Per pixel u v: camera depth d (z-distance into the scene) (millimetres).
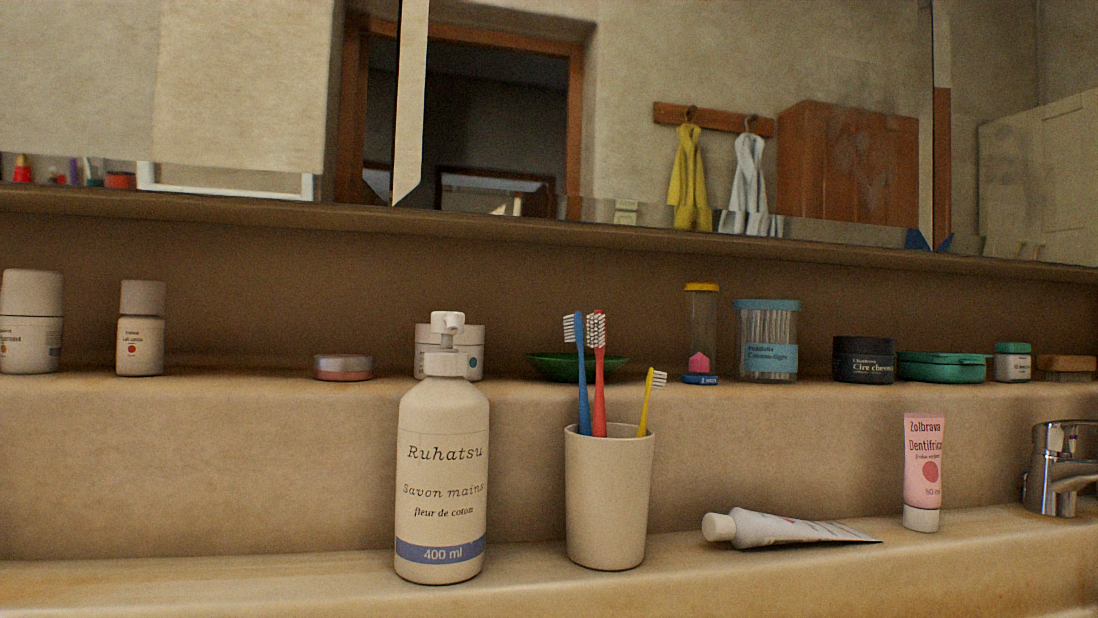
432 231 559
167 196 440
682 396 517
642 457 428
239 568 402
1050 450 572
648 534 504
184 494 417
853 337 604
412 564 393
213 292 549
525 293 624
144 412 411
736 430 528
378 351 586
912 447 526
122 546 406
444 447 392
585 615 403
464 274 608
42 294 429
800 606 446
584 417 474
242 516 426
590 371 510
